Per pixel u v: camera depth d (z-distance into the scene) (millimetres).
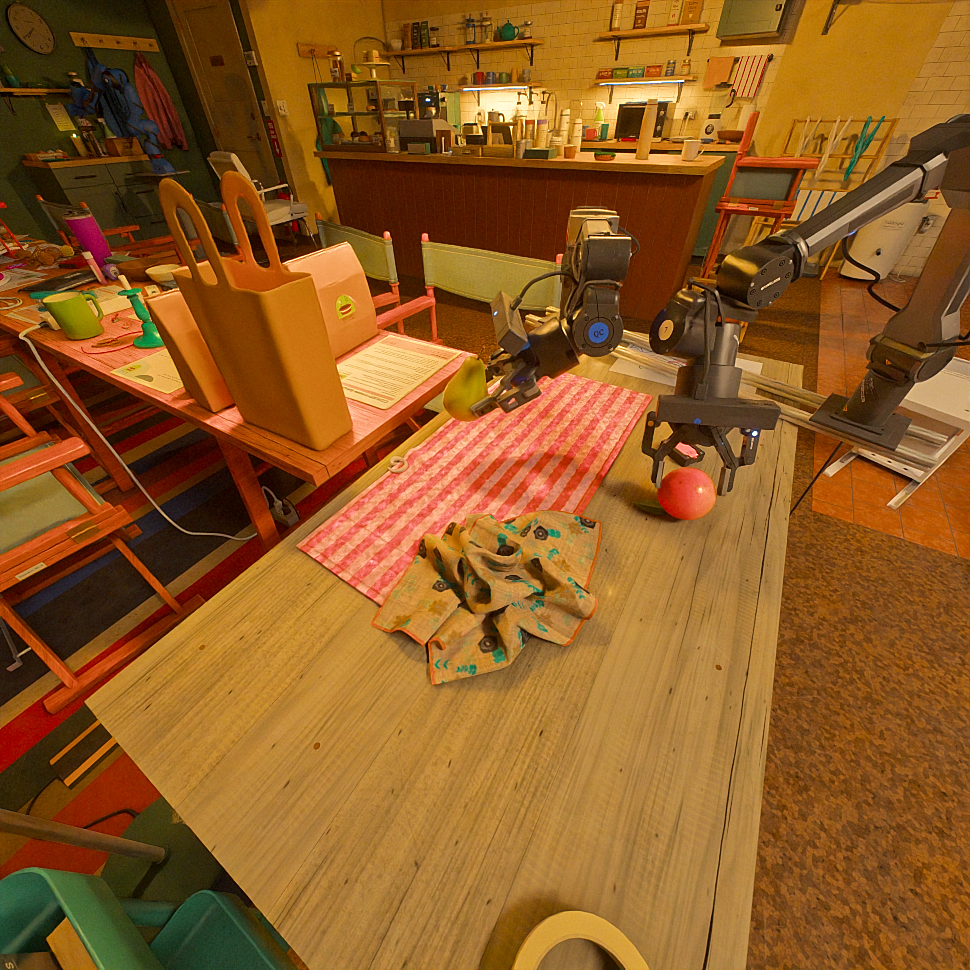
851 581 1376
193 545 1534
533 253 3187
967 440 1925
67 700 1121
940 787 963
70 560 1459
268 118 4165
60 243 4206
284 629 485
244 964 516
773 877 856
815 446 1910
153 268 1387
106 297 1206
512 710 416
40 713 1112
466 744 395
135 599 1368
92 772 1011
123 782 994
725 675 438
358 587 521
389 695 429
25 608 1349
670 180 2500
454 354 964
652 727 403
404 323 3073
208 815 358
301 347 598
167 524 1614
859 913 816
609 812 355
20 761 1030
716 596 508
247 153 4585
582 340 502
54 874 323
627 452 720
